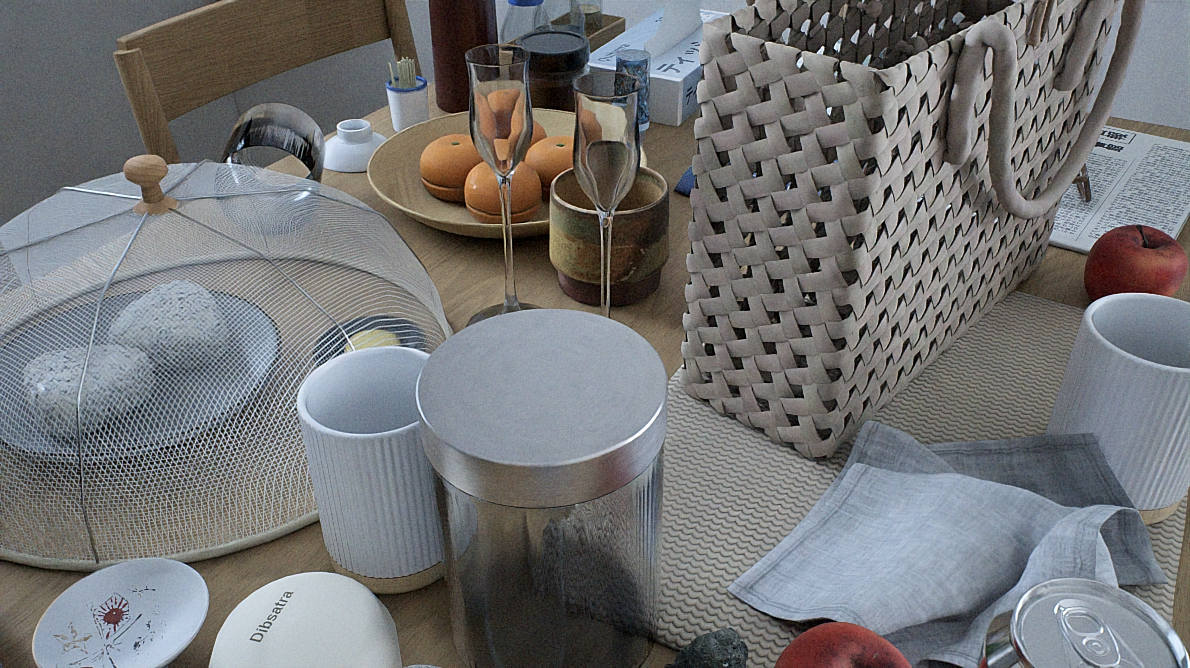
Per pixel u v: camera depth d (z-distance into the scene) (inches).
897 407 25.71
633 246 28.45
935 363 27.27
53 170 71.51
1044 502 20.71
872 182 19.79
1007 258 28.72
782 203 21.28
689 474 23.58
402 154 36.49
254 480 21.34
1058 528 19.90
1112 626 13.91
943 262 24.48
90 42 71.22
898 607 18.98
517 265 31.73
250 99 82.42
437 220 31.35
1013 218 27.29
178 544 21.95
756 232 22.15
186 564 21.48
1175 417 20.32
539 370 16.83
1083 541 19.53
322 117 79.20
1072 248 32.30
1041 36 23.00
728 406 24.97
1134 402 20.43
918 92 19.73
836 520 22.28
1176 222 33.46
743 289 23.03
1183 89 48.57
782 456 24.16
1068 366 21.98
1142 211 34.11
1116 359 20.34
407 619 20.25
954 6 29.35
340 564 20.56
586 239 28.34
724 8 58.11
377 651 17.14
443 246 32.73
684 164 37.84
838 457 24.14
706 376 26.70
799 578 20.83
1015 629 13.71
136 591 19.83
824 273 21.29
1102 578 19.60
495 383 16.57
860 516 22.28
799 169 20.62
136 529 20.95
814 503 22.85
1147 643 13.69
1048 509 20.57
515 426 15.70
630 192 30.88
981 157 23.66
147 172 22.98
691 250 23.91
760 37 22.49
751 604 20.28
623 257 28.54
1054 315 29.10
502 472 15.17
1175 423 20.39
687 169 36.81
